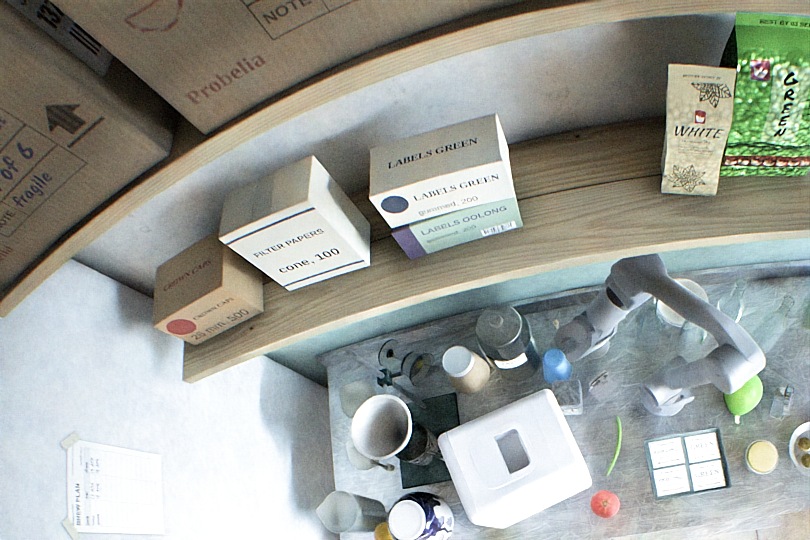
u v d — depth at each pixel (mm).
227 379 991
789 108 404
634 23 405
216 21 197
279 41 233
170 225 619
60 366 575
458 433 925
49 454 559
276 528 1128
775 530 1850
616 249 581
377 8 227
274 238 548
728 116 410
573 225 593
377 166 503
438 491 1218
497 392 1190
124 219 565
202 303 620
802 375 1035
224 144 307
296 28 226
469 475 919
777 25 321
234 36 215
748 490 1064
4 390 479
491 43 265
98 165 281
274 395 1166
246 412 1053
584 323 903
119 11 157
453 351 1100
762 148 479
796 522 1831
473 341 1204
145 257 672
